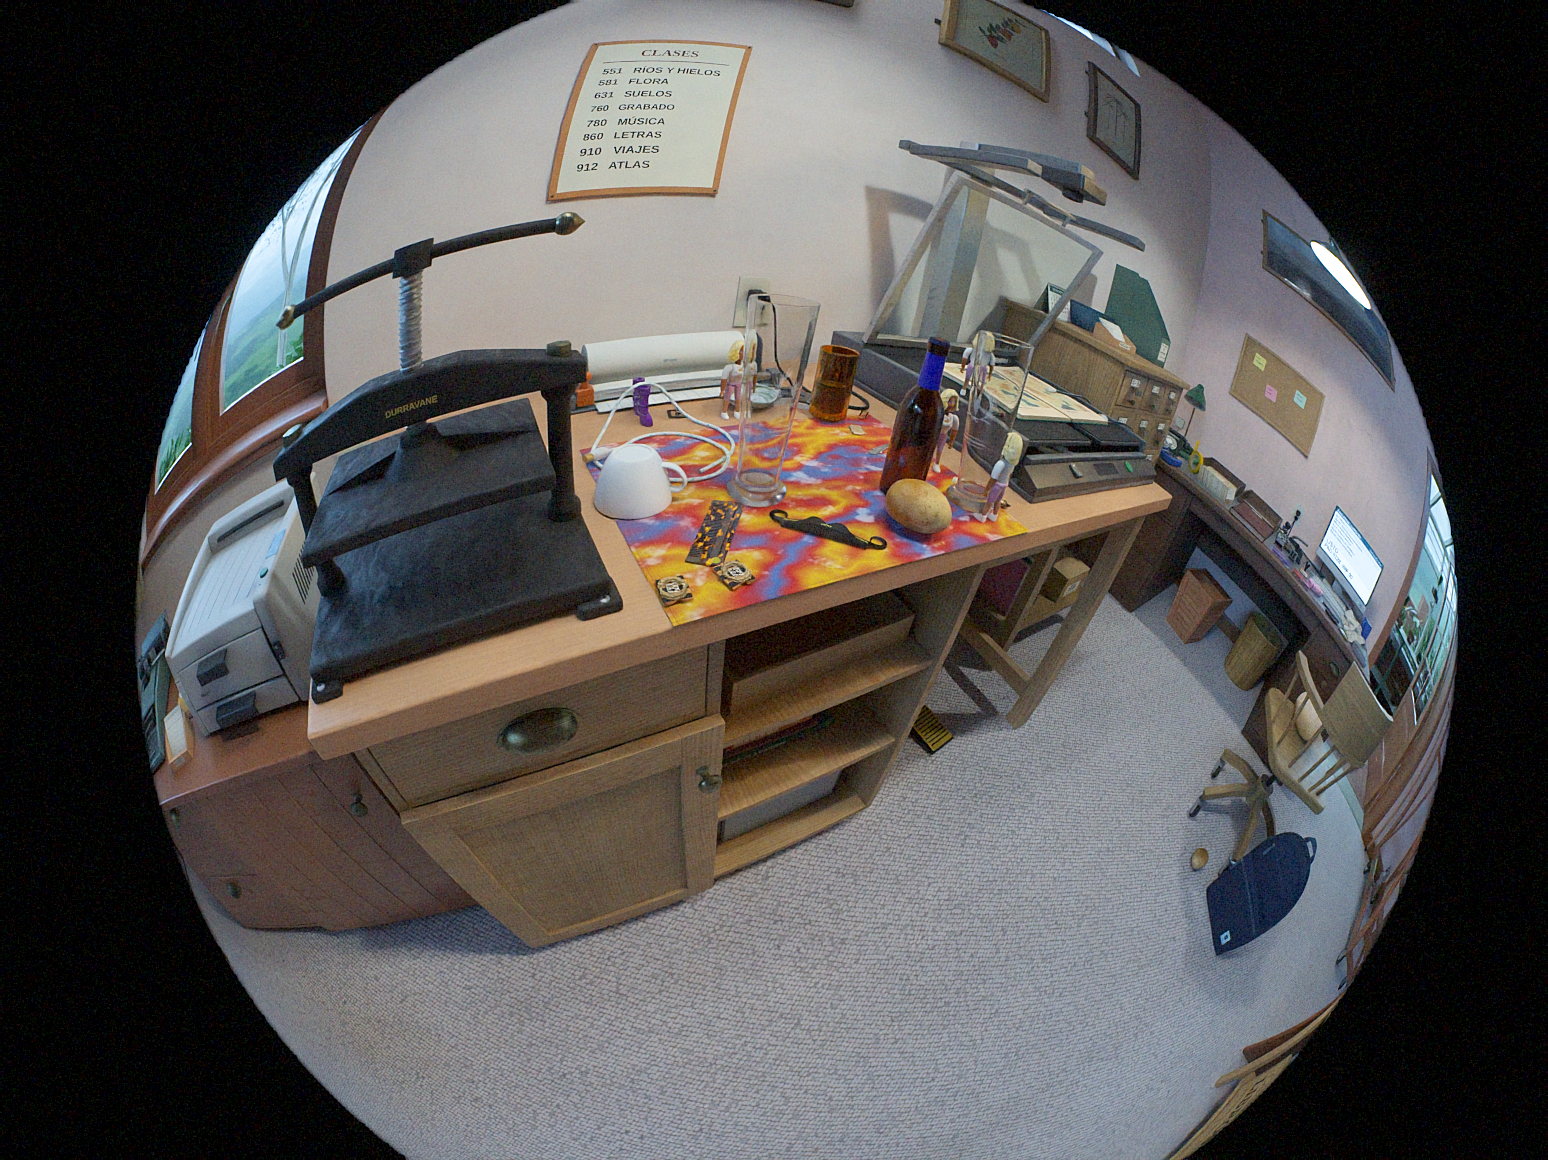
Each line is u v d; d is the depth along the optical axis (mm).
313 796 502
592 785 616
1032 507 791
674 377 928
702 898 1133
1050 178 659
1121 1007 928
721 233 840
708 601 517
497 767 534
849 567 589
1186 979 953
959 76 643
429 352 690
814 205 872
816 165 794
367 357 604
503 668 419
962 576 841
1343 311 748
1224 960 969
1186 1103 532
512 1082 648
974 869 1272
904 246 1040
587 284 787
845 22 442
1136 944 1081
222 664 332
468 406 376
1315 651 1324
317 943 660
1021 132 837
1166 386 1261
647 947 1015
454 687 393
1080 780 1521
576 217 321
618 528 584
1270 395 1631
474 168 466
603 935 1012
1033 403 953
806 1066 846
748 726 789
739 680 758
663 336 878
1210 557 2296
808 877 1215
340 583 398
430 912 850
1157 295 1610
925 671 979
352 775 538
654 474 588
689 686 624
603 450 678
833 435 847
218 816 336
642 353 852
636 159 627
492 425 455
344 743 341
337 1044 423
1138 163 968
